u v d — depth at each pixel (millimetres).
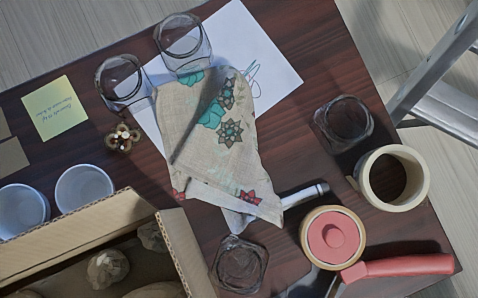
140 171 918
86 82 929
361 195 866
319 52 935
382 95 1598
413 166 862
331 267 856
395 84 1600
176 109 919
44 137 921
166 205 914
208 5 940
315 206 916
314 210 869
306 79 931
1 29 1607
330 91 930
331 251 857
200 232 911
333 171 920
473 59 1607
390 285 907
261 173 900
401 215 915
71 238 608
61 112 924
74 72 930
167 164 918
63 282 858
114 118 925
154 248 826
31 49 1603
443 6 1618
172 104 917
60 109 925
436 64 1141
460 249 1566
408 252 911
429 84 1196
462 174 1582
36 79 929
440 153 1586
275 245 910
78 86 928
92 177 906
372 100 929
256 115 926
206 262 908
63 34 1606
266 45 935
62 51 1603
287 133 924
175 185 916
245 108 920
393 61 1605
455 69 1605
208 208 914
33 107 925
